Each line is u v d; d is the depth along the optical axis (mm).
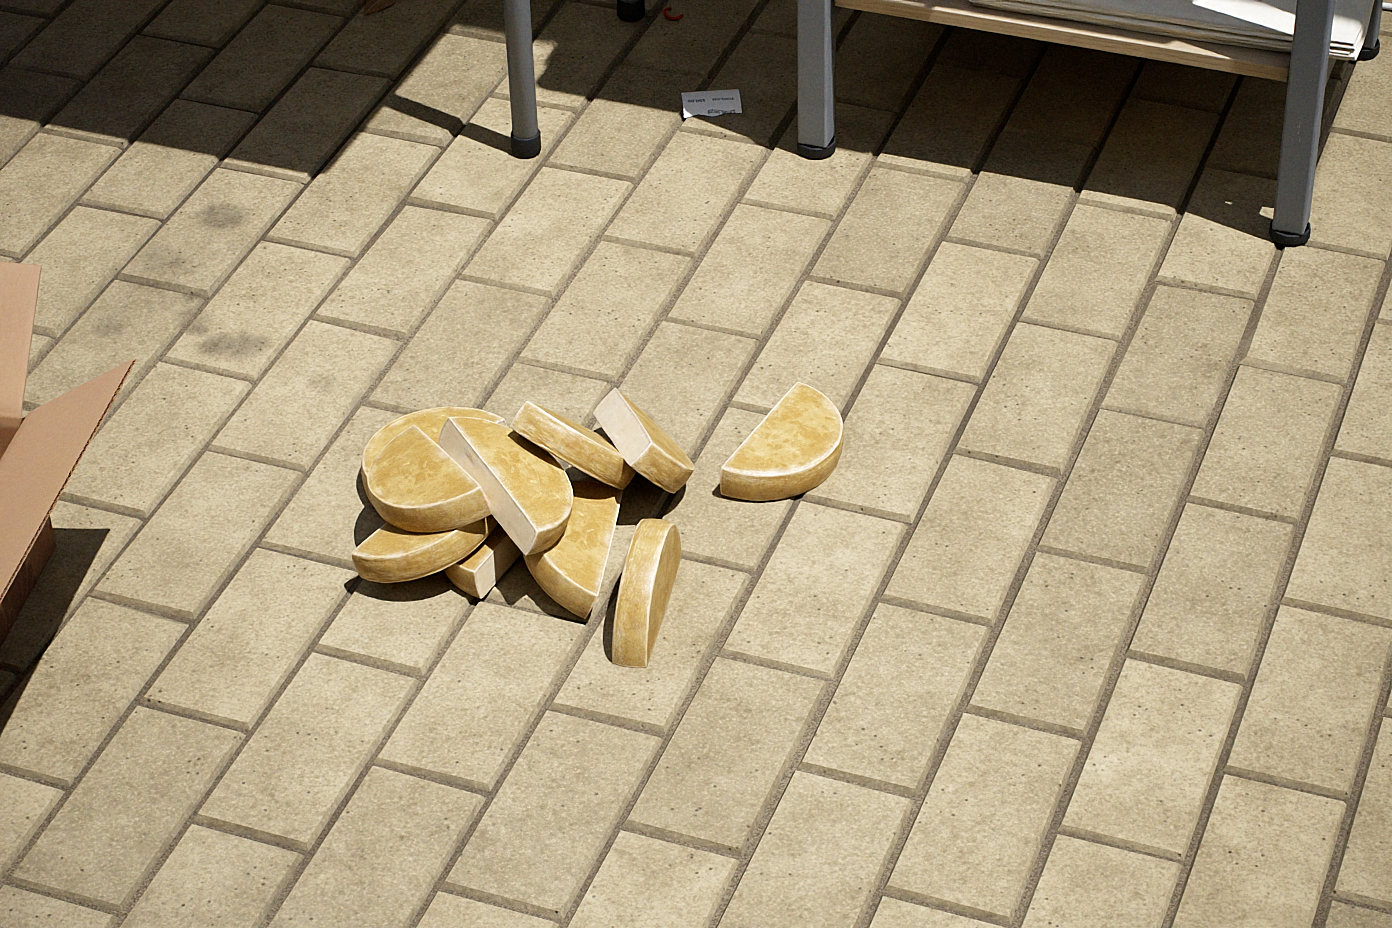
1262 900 2104
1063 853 2145
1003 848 2151
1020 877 2128
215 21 3105
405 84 2994
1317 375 2586
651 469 2395
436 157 2897
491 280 2725
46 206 2839
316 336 2662
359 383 2606
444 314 2683
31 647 2347
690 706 2276
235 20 3105
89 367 2634
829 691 2292
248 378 2622
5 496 2234
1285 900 2103
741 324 2663
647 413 2563
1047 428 2532
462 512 2337
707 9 3098
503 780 2224
